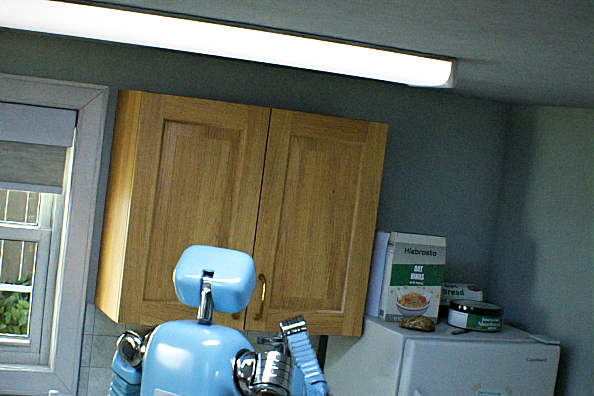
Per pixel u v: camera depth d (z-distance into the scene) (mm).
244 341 2789
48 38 3616
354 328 3768
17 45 3581
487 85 3327
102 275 3683
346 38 2346
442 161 4193
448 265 4249
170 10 2193
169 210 3493
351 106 4034
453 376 3558
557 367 3710
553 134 4011
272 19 2129
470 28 1824
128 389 2926
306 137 3640
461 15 1662
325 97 3994
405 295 3781
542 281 3993
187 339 2734
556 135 3994
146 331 2911
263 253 3620
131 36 2216
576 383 3750
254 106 3558
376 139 3726
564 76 2551
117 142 3658
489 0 1451
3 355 3732
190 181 3508
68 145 3681
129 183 3472
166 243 3500
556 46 1909
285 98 3939
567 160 3921
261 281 3628
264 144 3584
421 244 3781
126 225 3467
